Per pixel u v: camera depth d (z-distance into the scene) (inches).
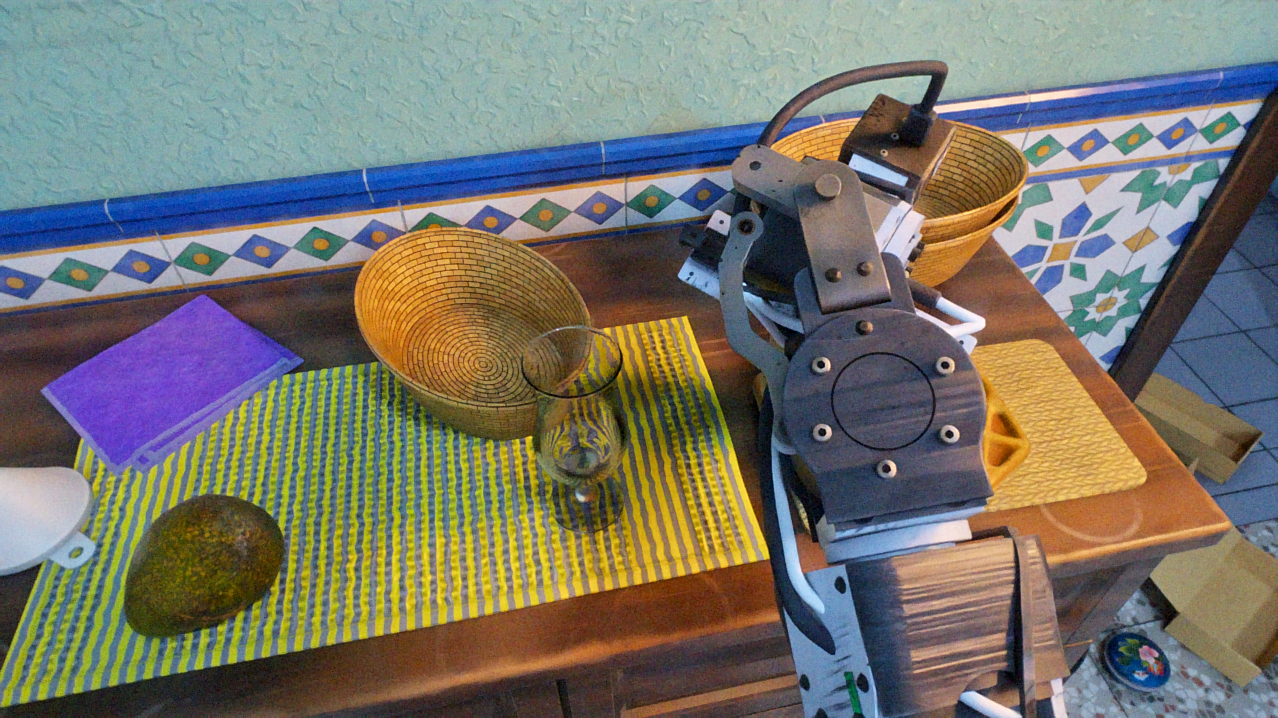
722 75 27.03
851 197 11.50
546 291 25.03
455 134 26.58
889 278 11.19
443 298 26.71
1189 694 53.10
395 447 23.00
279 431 23.46
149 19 22.39
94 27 22.25
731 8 25.49
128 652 18.88
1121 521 21.15
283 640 19.04
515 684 19.00
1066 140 32.00
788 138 26.21
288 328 26.62
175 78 23.61
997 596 10.40
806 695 11.23
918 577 10.03
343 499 21.79
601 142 27.76
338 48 23.93
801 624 10.73
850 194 11.52
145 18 22.35
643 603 19.69
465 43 24.58
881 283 11.08
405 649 18.95
